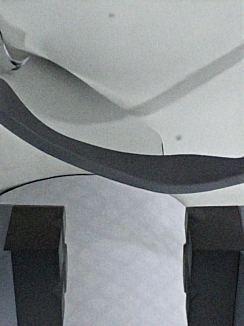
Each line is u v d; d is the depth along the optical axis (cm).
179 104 34.6
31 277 14.2
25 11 30.4
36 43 31.6
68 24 31.0
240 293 14.2
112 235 35.0
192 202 39.3
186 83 33.8
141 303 33.0
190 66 33.1
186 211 15.3
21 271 14.2
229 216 14.9
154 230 36.1
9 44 31.5
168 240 36.3
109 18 31.0
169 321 33.0
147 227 36.0
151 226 36.2
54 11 30.5
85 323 31.8
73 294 32.7
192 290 14.6
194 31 31.8
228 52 32.7
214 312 14.6
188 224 15.0
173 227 37.2
